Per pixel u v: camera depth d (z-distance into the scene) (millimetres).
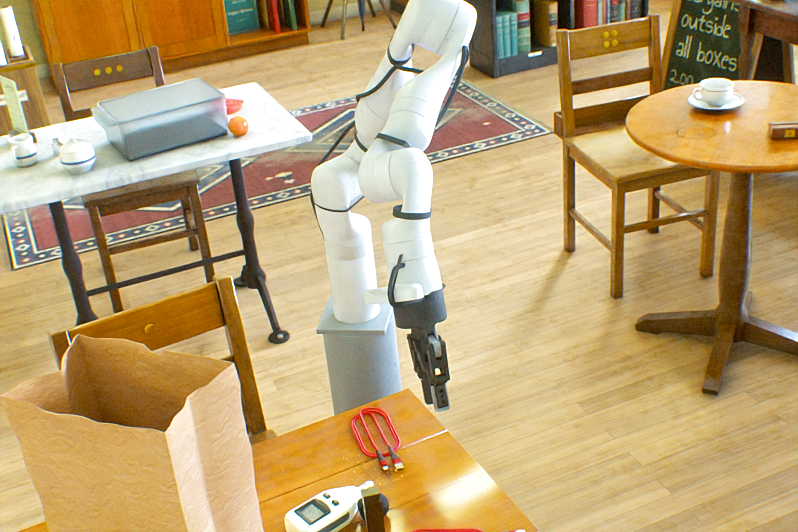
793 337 3055
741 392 2947
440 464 1649
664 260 3662
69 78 3661
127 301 3746
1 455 2994
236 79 5998
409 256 1414
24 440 1328
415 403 1801
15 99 3149
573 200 3682
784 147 2632
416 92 1481
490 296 3548
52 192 2852
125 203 3496
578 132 3624
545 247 3828
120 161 3016
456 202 4244
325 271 3815
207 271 3704
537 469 2731
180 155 3016
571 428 2870
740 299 3053
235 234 4162
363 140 1811
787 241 3705
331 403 3076
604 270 3637
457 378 3133
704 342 3186
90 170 2973
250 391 2195
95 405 1469
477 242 3912
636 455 2745
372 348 2012
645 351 3171
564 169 3637
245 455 1377
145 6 5991
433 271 1427
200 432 1307
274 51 6442
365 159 1439
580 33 3462
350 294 1980
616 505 2583
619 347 3203
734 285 3026
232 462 1353
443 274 3715
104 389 1454
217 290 2110
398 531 1523
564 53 3461
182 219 4324
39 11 5769
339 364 2038
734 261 2989
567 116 3536
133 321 2037
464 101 5304
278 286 3745
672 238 3803
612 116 3689
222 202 4443
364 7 6588
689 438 2787
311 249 3984
